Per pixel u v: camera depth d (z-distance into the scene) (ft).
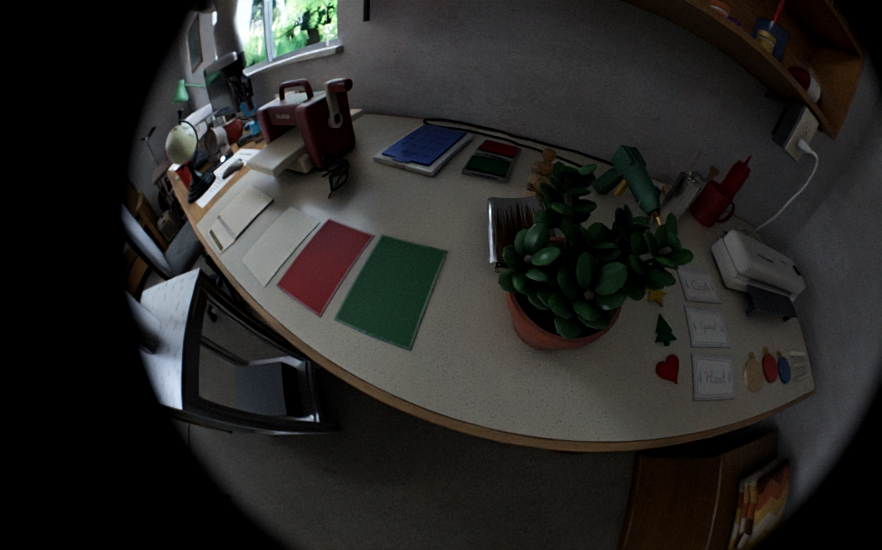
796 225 1.670
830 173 1.024
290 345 1.608
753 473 0.571
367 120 1.848
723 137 1.475
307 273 0.761
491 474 1.806
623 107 1.612
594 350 0.799
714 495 0.645
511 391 0.660
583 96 1.635
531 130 1.943
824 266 1.171
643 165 1.173
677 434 0.551
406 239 1.008
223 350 1.032
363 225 1.011
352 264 0.853
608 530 1.183
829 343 0.789
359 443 1.678
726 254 1.155
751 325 0.936
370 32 1.398
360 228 0.995
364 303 0.756
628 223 0.622
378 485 1.354
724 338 0.863
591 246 0.495
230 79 0.624
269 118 0.998
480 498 1.545
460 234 1.085
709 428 0.546
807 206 1.441
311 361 1.894
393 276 0.864
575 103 1.691
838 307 0.812
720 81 1.172
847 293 0.718
